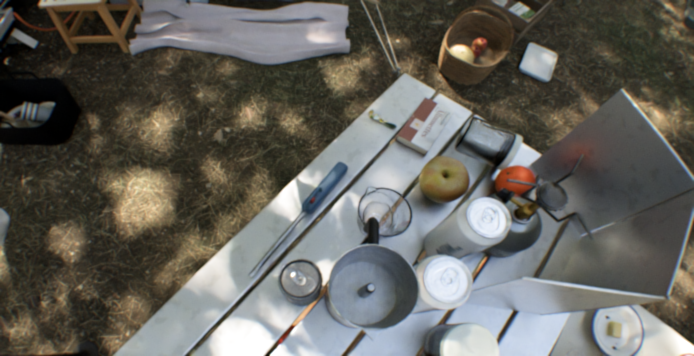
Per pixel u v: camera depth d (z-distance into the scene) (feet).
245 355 1.609
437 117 2.179
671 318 4.227
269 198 4.660
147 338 1.609
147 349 1.587
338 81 5.597
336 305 1.472
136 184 4.643
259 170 4.849
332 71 5.685
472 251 1.512
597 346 1.947
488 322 1.734
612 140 1.571
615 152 1.578
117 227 4.374
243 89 5.430
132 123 5.038
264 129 5.140
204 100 5.301
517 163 2.147
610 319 2.065
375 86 5.602
